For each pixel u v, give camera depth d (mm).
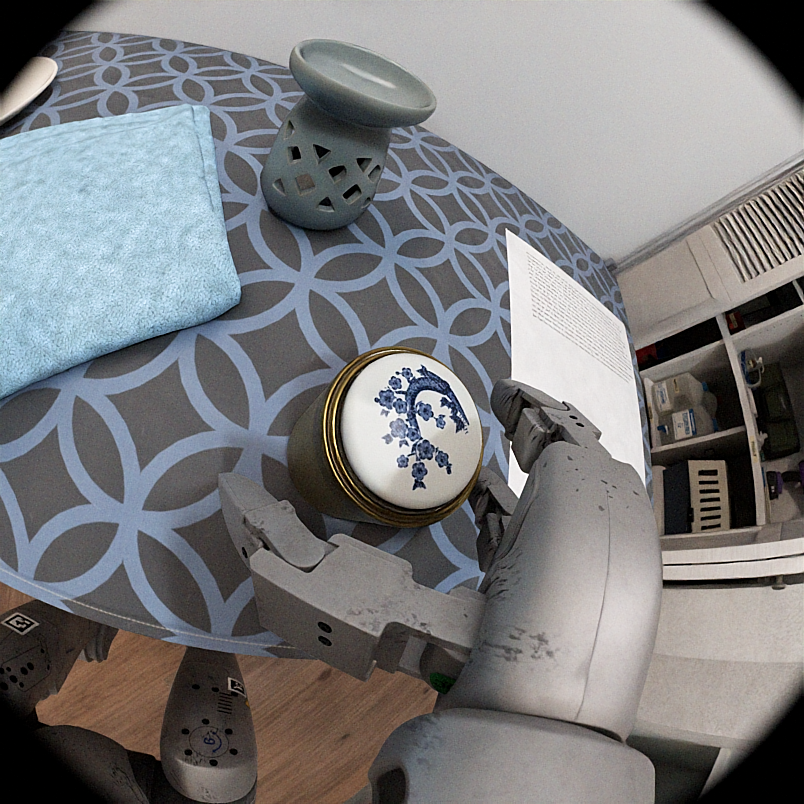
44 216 114
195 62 232
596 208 450
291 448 175
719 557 412
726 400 1165
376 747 732
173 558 140
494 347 301
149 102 194
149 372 160
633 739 603
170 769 126
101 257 132
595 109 299
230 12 209
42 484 112
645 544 55
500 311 322
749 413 761
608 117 303
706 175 315
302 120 159
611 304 494
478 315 303
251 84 261
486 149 401
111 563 122
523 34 232
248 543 81
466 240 333
